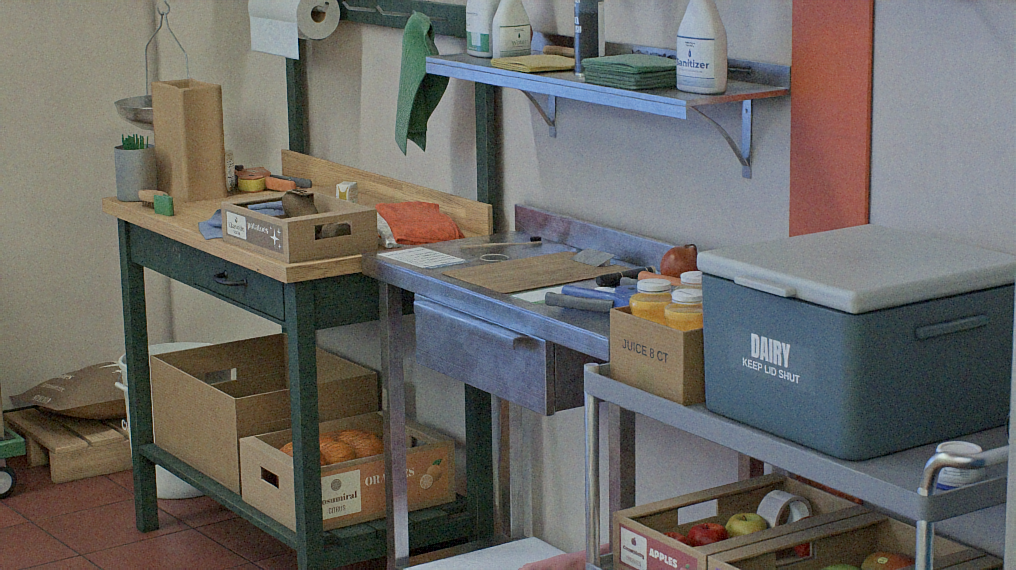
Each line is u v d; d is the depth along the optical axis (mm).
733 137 3774
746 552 3271
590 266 4033
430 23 4432
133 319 5037
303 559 4375
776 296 3025
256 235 4315
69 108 5859
